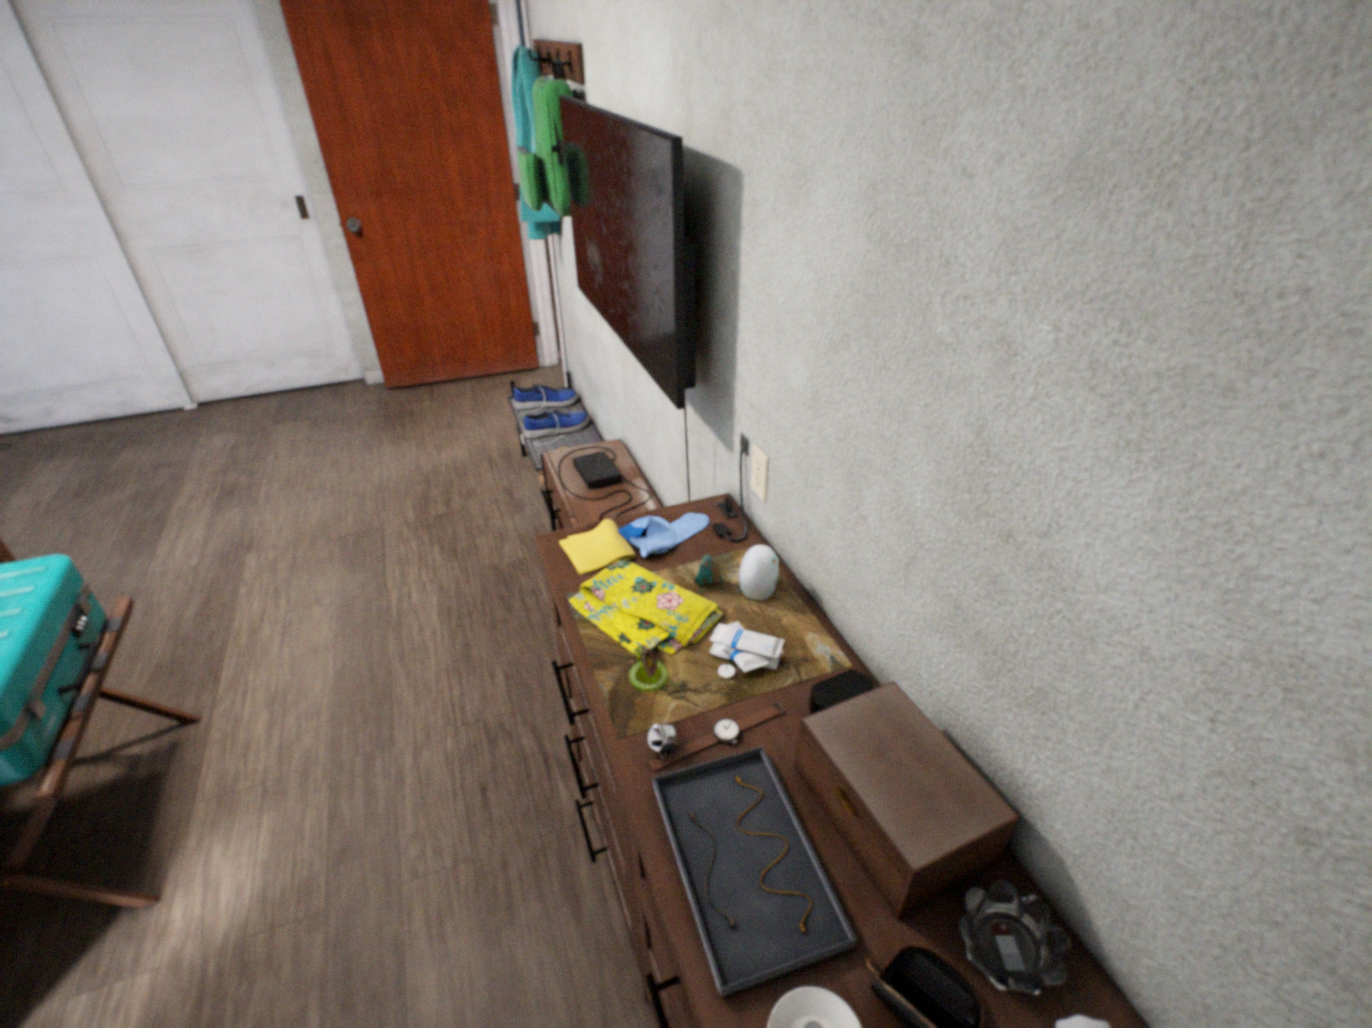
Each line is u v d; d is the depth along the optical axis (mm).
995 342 809
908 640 1115
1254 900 655
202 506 3215
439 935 1700
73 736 1582
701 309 1646
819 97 1030
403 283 3907
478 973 1632
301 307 3997
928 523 1001
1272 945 648
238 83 3382
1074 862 869
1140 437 664
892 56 868
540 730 2188
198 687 2340
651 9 1546
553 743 2149
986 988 839
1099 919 850
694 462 1937
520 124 2653
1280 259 526
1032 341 759
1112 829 800
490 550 2932
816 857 953
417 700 2288
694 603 1350
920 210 880
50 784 1483
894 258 947
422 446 3652
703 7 1313
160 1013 1571
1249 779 635
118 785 2041
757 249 1316
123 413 3931
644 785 1064
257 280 3849
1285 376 539
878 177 943
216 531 3056
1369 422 496
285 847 1884
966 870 915
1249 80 520
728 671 1239
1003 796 973
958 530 942
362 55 3309
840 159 1014
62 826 1938
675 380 1583
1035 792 909
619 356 2472
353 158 3518
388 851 1873
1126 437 678
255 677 2374
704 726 1152
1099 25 617
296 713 2249
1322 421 523
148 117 3332
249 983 1619
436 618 2601
